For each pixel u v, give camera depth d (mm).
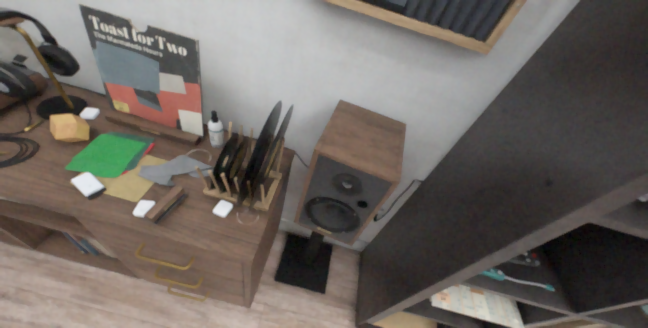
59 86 720
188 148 797
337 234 806
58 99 790
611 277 622
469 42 561
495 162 591
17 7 754
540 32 564
